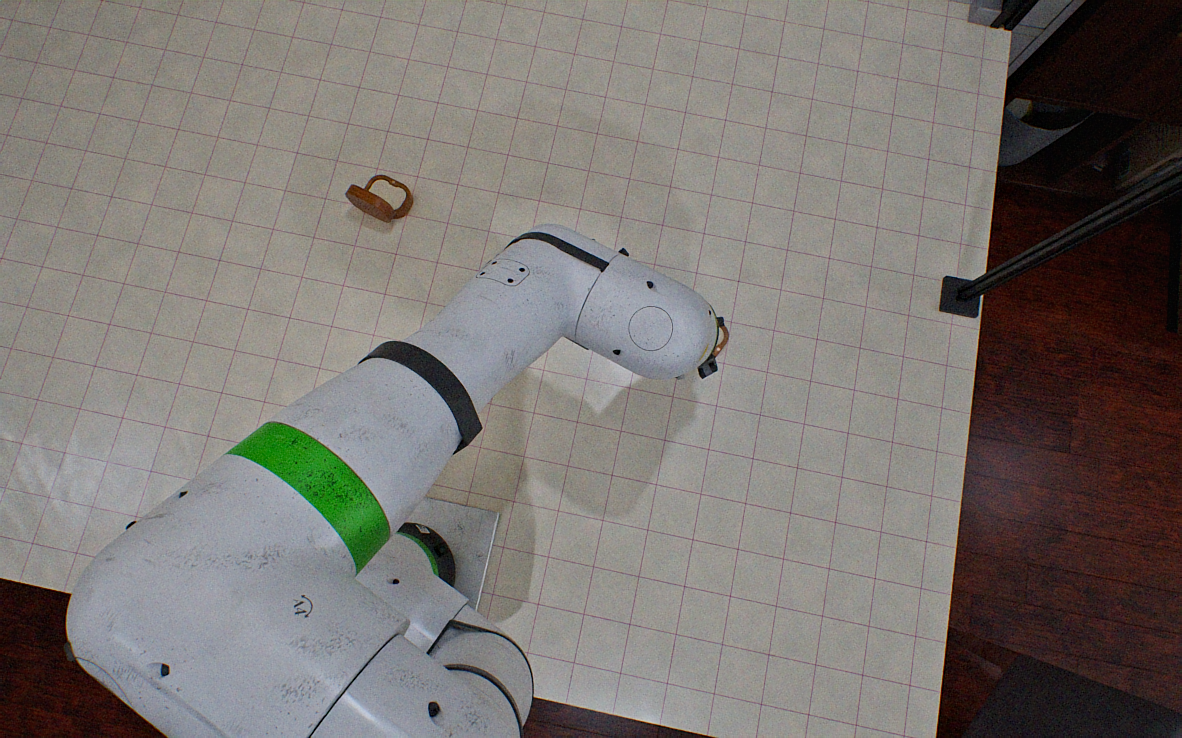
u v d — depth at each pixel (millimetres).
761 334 1055
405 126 1117
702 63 1141
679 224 1088
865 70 1140
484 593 982
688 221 1089
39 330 1051
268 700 340
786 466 1018
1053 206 1952
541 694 957
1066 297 1902
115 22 1150
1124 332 1884
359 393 465
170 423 1025
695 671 964
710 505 1007
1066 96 1464
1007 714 1342
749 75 1137
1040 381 1858
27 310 1056
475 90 1129
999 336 1881
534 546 994
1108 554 1774
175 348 1046
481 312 566
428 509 995
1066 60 1363
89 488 1007
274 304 1060
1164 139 1664
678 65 1140
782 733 949
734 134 1117
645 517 1003
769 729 950
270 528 389
